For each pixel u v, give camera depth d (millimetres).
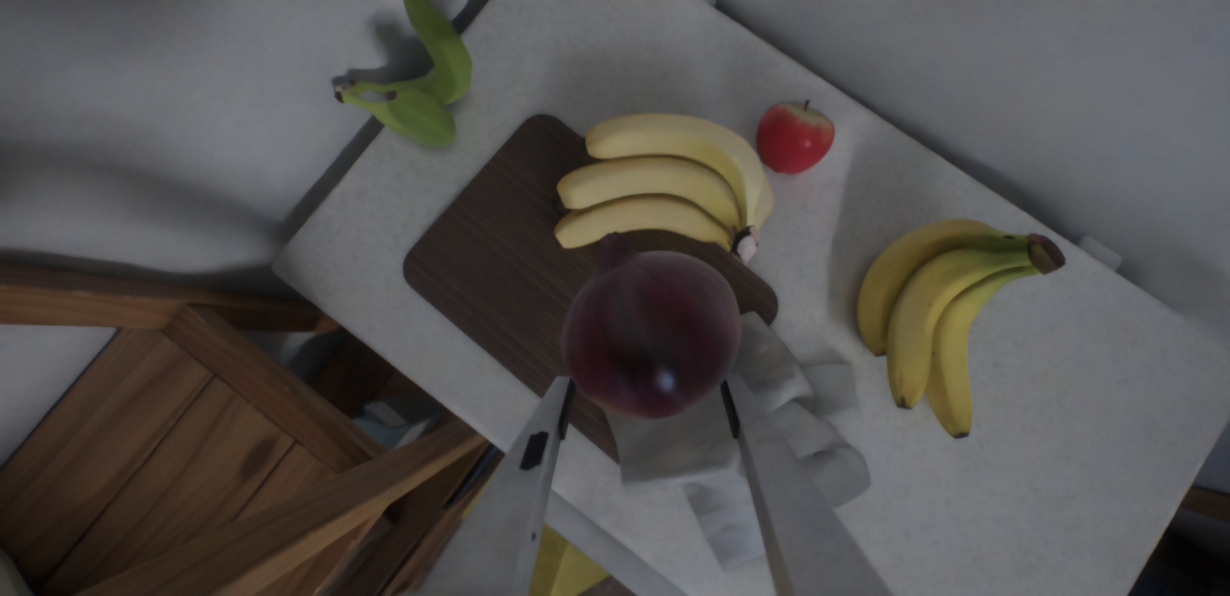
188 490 407
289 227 526
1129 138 430
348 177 491
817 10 524
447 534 1163
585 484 453
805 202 483
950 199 482
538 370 462
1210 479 853
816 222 481
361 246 482
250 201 463
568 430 459
